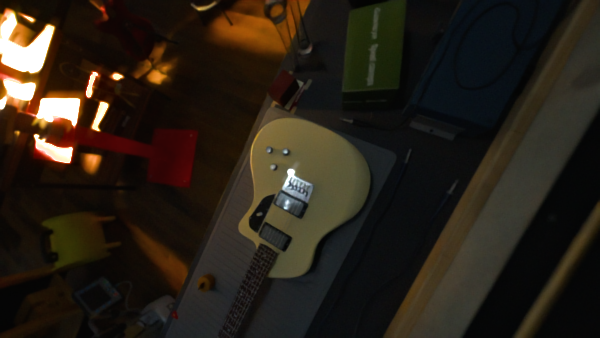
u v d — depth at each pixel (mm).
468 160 441
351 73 429
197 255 642
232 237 603
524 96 405
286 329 539
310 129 502
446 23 467
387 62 408
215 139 1598
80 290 1362
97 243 1657
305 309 526
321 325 510
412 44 486
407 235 468
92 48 2130
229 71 1591
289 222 506
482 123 377
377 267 484
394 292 470
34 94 1062
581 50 362
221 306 602
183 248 1637
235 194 607
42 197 2262
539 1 361
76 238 1561
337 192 474
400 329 437
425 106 406
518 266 264
